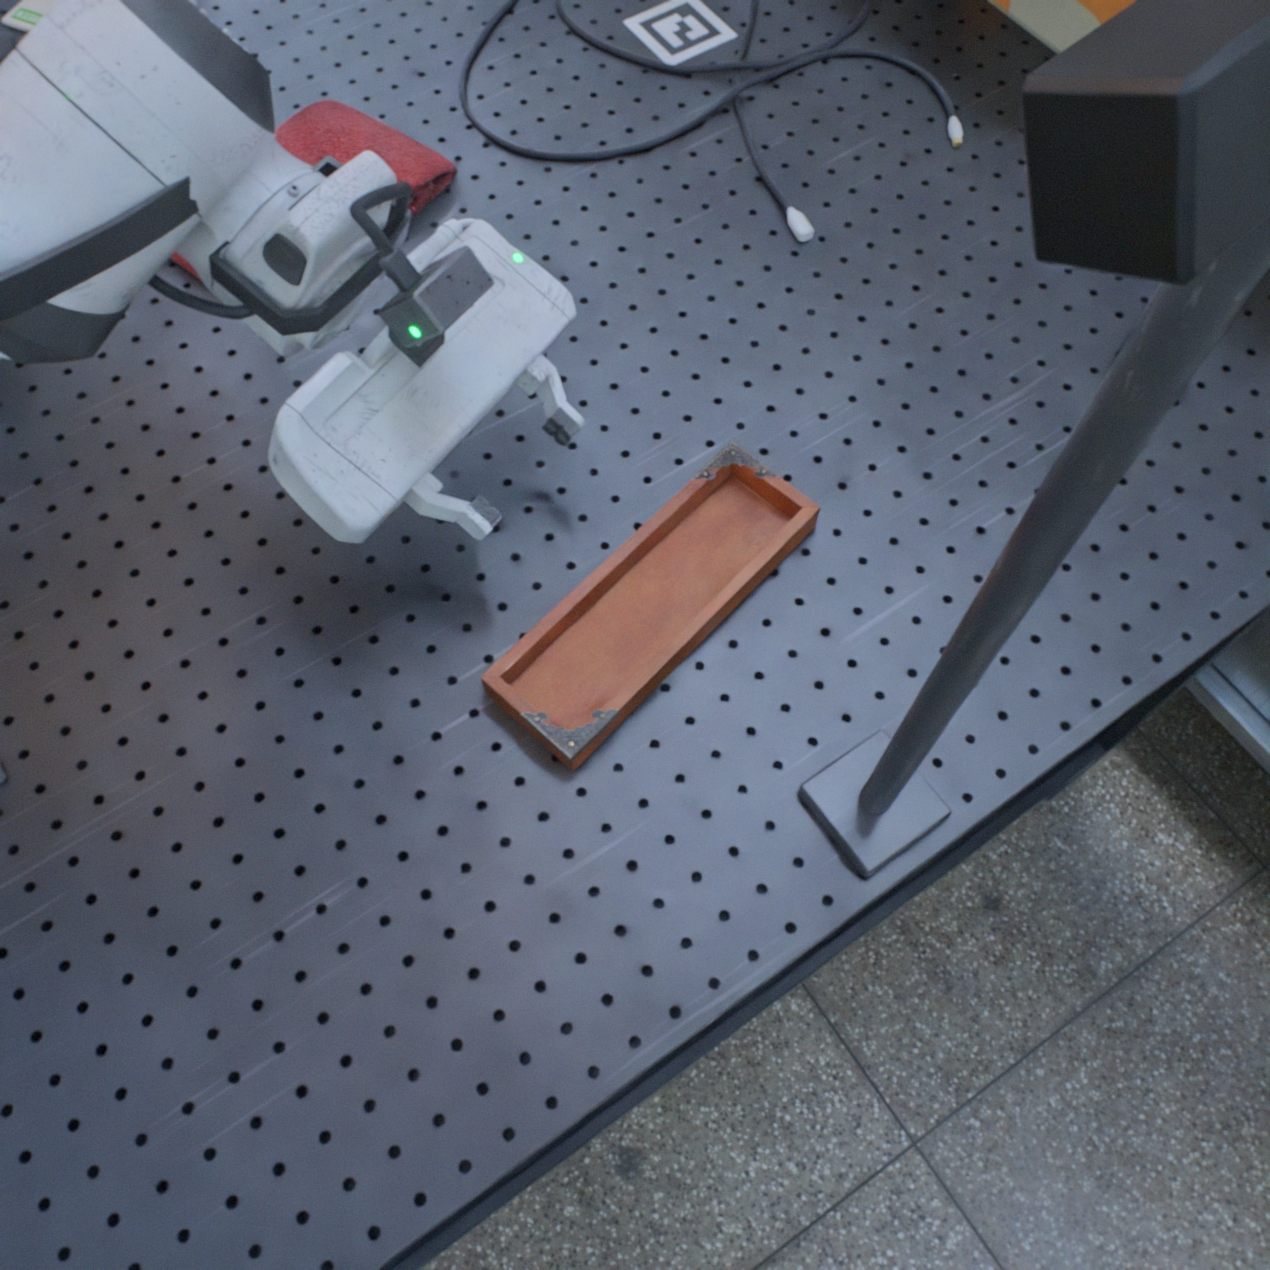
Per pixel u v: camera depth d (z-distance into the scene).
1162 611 0.643
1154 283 0.757
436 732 0.614
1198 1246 1.217
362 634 0.641
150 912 0.574
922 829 0.574
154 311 0.753
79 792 0.599
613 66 0.862
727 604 0.628
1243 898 1.389
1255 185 0.145
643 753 0.607
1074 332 0.738
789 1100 1.288
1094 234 0.152
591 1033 0.541
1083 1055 1.307
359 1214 0.507
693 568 0.655
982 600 0.371
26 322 0.462
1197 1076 1.296
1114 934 1.370
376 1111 0.526
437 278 0.507
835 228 0.782
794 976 1.139
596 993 0.550
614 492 0.684
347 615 0.646
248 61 0.476
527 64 0.864
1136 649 0.633
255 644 0.638
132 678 0.629
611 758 0.605
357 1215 0.507
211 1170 0.515
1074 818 1.437
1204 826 1.431
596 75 0.858
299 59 0.870
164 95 0.447
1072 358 0.728
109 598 0.653
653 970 0.555
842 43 0.872
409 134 0.829
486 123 0.834
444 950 0.560
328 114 0.809
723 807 0.592
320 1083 0.532
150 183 0.461
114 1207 0.509
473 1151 0.518
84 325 0.483
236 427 0.708
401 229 0.573
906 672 0.627
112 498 0.684
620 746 0.609
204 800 0.596
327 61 0.868
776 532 0.666
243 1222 0.506
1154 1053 1.308
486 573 0.658
